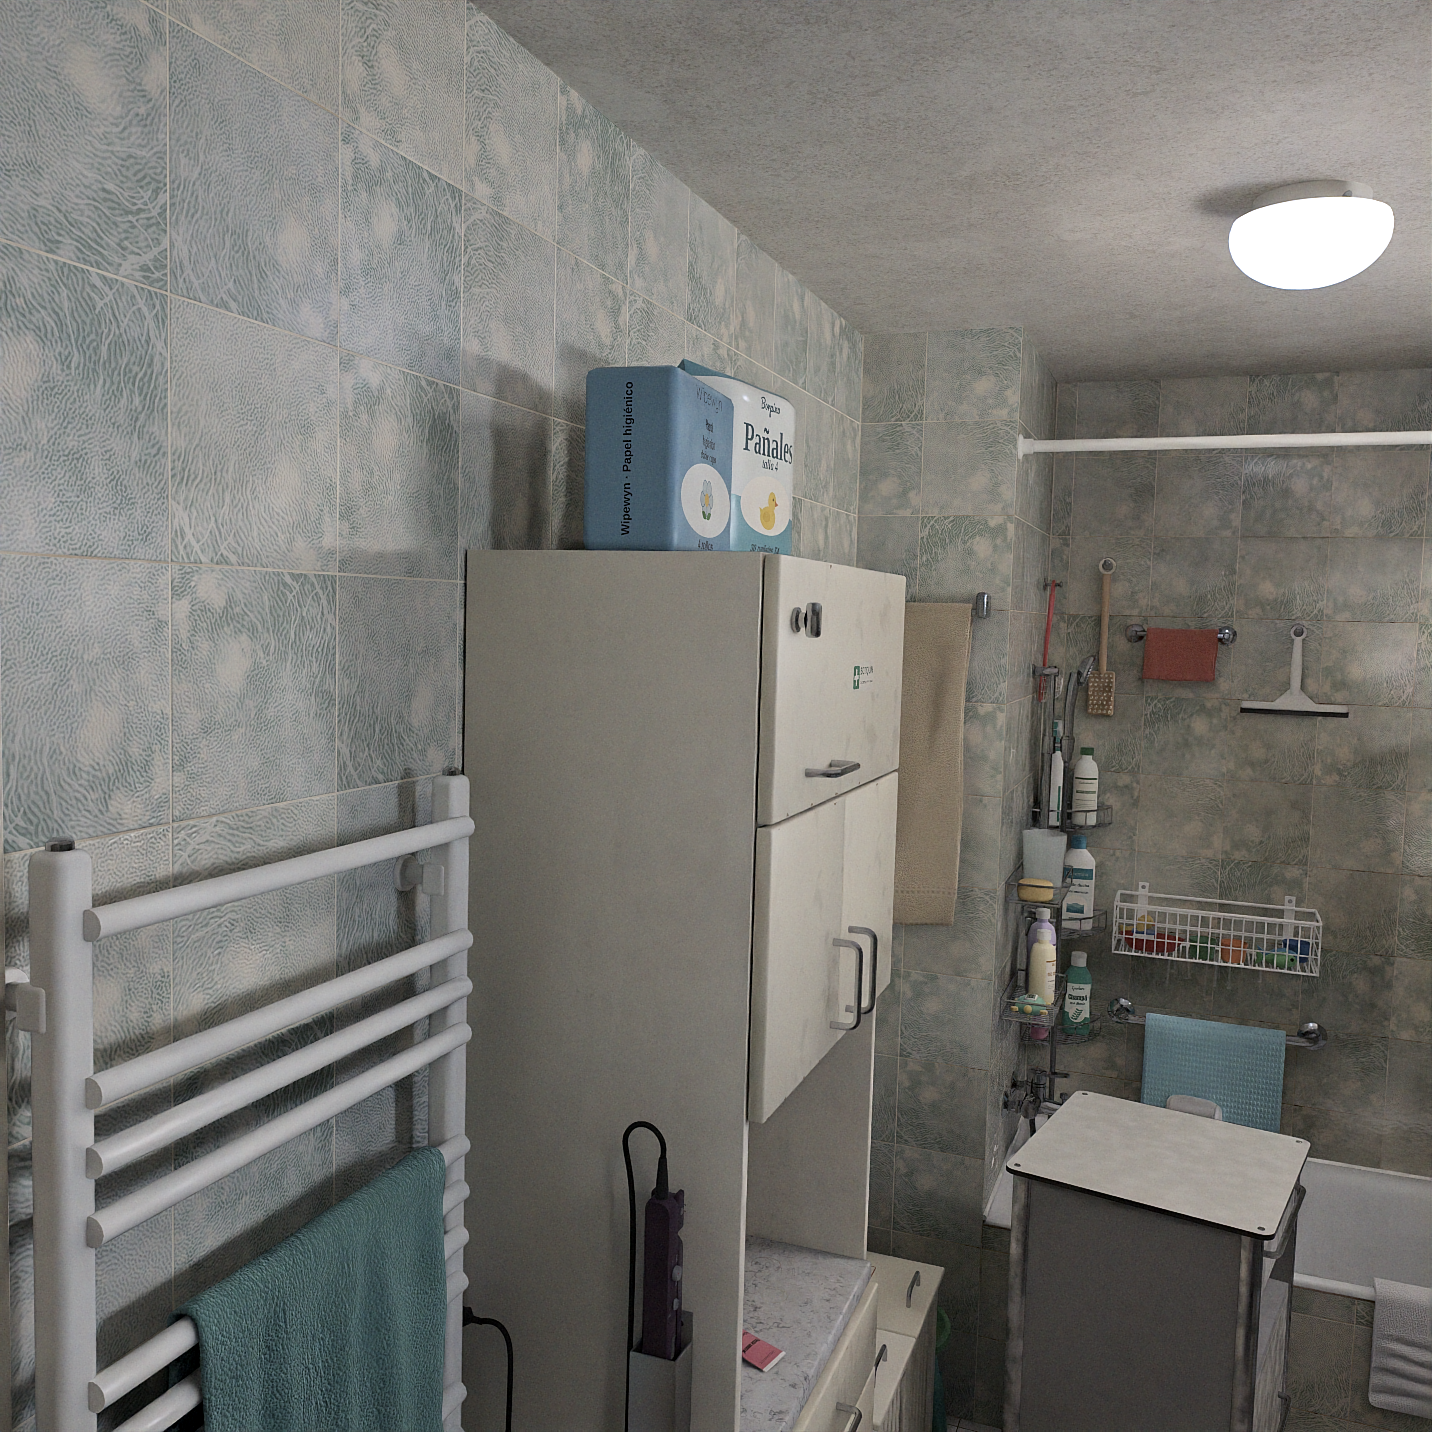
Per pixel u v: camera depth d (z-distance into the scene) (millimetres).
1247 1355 2021
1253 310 2533
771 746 1264
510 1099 1398
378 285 1215
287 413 1106
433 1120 1290
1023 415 2799
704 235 1960
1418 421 3048
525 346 1476
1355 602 3121
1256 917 3091
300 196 1107
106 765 943
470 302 1364
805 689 1348
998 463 2756
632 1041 1339
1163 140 1663
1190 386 3229
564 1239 1384
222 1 1010
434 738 1344
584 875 1348
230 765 1064
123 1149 868
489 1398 1432
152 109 951
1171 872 3316
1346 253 1799
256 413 1070
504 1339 1420
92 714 929
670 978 1318
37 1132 843
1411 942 3121
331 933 1201
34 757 885
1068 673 3381
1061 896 2956
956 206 1949
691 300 1926
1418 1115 3138
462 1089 1298
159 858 996
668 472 1325
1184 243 2105
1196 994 3311
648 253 1775
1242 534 3205
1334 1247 3158
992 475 2762
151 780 985
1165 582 3278
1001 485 2756
